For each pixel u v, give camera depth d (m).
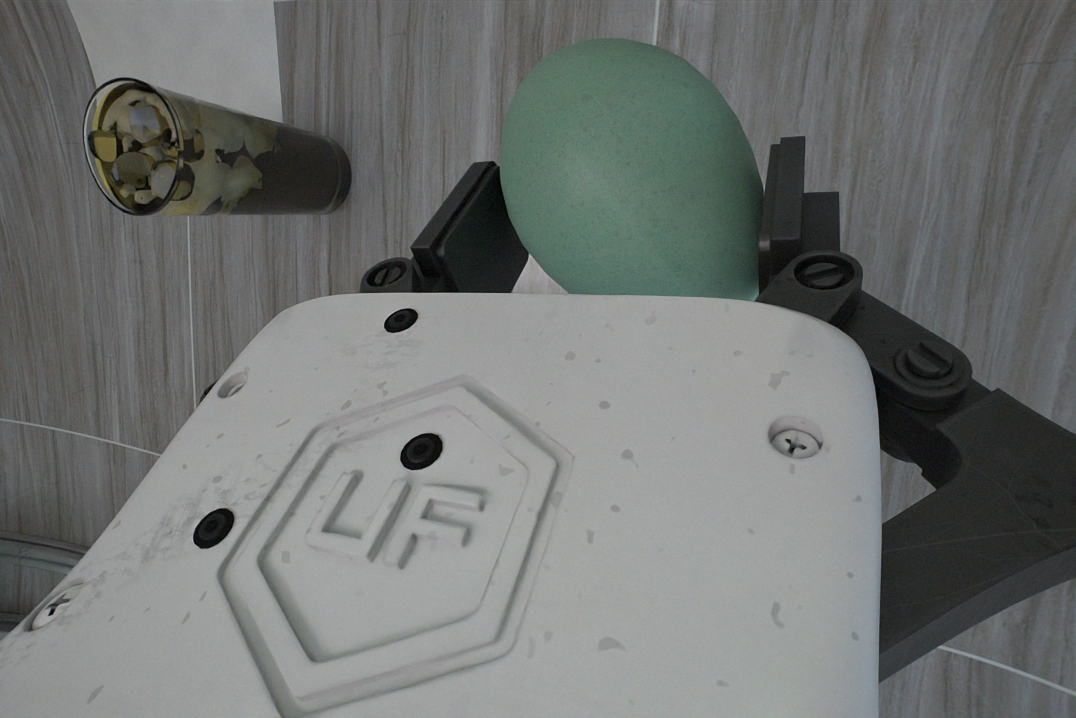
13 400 0.673
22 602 0.720
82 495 0.665
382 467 0.075
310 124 0.490
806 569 0.055
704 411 0.069
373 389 0.085
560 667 0.053
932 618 0.067
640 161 0.124
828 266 0.103
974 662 0.391
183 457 0.087
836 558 0.056
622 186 0.125
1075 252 0.339
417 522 0.066
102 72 0.553
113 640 0.067
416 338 0.091
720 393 0.070
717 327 0.078
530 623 0.056
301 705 0.056
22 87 0.585
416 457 0.074
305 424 0.083
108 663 0.064
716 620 0.053
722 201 0.128
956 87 0.344
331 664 0.057
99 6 0.539
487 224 0.154
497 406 0.078
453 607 0.060
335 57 0.473
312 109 0.487
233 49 0.503
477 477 0.070
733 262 0.132
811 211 0.123
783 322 0.076
